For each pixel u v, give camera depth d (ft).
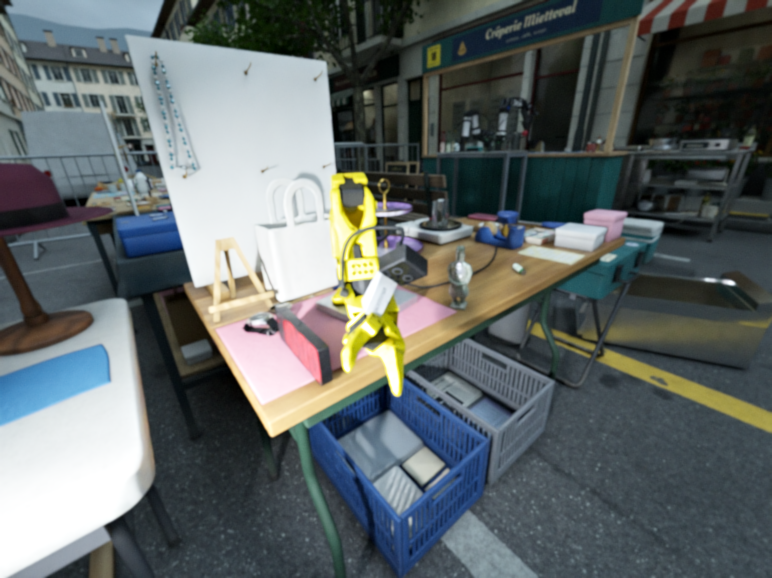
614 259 4.039
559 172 10.144
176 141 2.139
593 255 3.015
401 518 2.447
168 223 3.295
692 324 5.042
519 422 3.474
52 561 1.115
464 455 3.372
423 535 2.763
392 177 8.593
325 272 2.453
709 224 12.677
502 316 2.516
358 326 1.244
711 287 5.494
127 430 1.266
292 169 2.667
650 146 12.519
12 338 1.833
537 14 9.412
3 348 1.779
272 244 2.120
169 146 2.077
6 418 1.343
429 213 7.946
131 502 1.107
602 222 3.363
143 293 3.249
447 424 3.466
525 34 9.799
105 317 2.181
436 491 2.662
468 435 3.499
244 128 2.365
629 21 7.959
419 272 1.202
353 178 1.568
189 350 4.194
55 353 1.793
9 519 0.964
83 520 1.017
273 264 2.190
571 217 10.222
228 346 1.776
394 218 9.425
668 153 11.193
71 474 1.096
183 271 3.425
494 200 12.174
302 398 1.396
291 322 1.591
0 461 1.154
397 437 3.932
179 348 4.498
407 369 1.953
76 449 1.191
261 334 1.866
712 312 4.874
